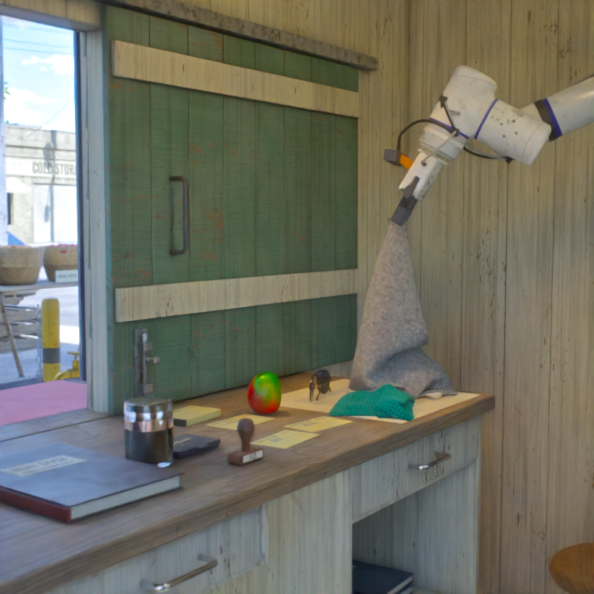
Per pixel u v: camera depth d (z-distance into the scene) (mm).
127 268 1933
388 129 2841
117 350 1921
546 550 2789
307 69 2432
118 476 1400
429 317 2952
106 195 1888
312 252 2494
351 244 2655
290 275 2394
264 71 2282
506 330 2811
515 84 2741
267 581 1841
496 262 2813
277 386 1950
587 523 2713
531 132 2022
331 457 1615
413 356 2187
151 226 1989
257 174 2279
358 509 1757
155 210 1993
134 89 1924
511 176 2768
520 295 2778
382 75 2796
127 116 1912
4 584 1055
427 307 2953
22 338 9430
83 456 1517
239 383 2262
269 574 1837
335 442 1717
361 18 2682
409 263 2149
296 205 2422
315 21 2491
